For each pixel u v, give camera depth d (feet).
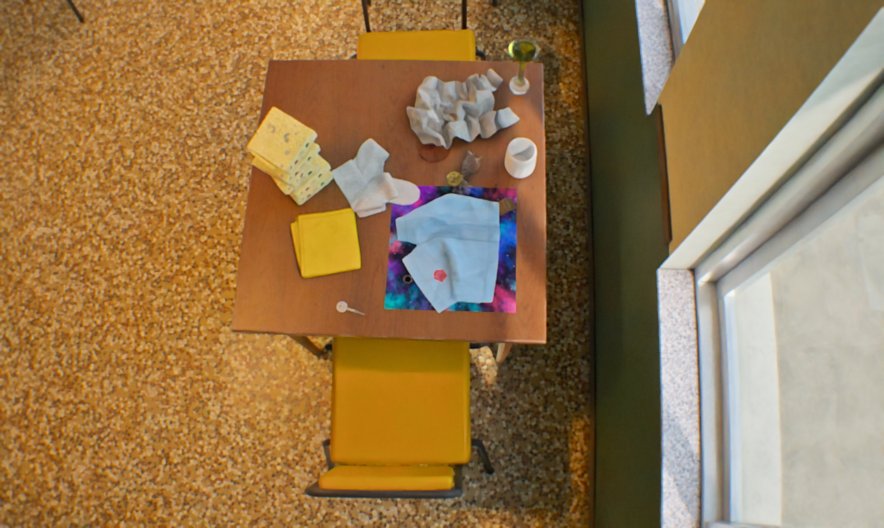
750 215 4.170
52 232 8.720
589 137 8.622
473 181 6.130
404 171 6.171
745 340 5.159
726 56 3.848
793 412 7.854
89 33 9.671
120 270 8.541
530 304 5.799
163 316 8.353
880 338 8.082
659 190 5.361
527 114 6.316
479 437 7.872
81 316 8.369
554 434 7.863
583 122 9.013
